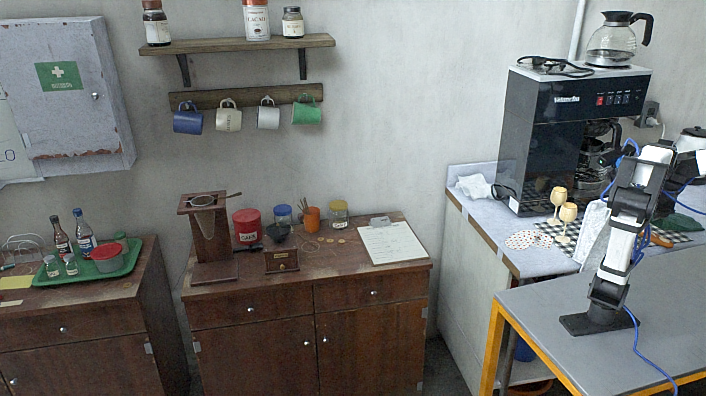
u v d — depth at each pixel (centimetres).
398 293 178.6
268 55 170.0
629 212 106.0
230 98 172.1
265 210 197.3
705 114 219.3
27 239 183.0
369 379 196.3
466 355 206.3
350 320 180.0
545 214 184.2
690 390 216.5
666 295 134.5
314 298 172.0
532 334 121.6
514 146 178.1
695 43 201.7
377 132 191.5
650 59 200.9
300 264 174.0
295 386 189.8
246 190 191.7
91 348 163.7
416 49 179.5
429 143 198.3
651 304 131.2
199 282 162.7
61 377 166.7
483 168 206.8
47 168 159.8
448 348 228.9
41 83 146.2
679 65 205.0
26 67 143.5
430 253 224.3
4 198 174.4
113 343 164.6
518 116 173.2
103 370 168.8
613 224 109.6
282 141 185.4
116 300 154.9
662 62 202.7
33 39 140.6
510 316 130.6
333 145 190.3
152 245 183.9
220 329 170.0
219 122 166.5
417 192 207.8
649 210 102.5
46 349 160.4
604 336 120.5
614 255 113.4
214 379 179.9
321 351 184.1
